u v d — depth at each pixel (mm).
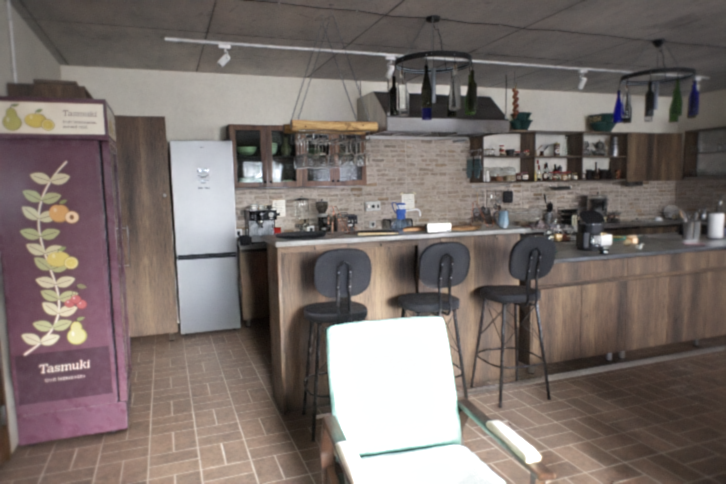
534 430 3245
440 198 7079
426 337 2363
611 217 7835
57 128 3036
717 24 4484
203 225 5415
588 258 4163
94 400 3243
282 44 4822
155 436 3271
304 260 3534
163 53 5050
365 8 3900
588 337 4267
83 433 3239
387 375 2284
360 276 3064
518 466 2835
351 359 2266
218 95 5989
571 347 4216
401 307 3492
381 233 3644
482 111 6251
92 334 3203
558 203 7762
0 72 3329
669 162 7973
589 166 7872
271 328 3789
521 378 4119
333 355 2268
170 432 3321
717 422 3302
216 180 5416
